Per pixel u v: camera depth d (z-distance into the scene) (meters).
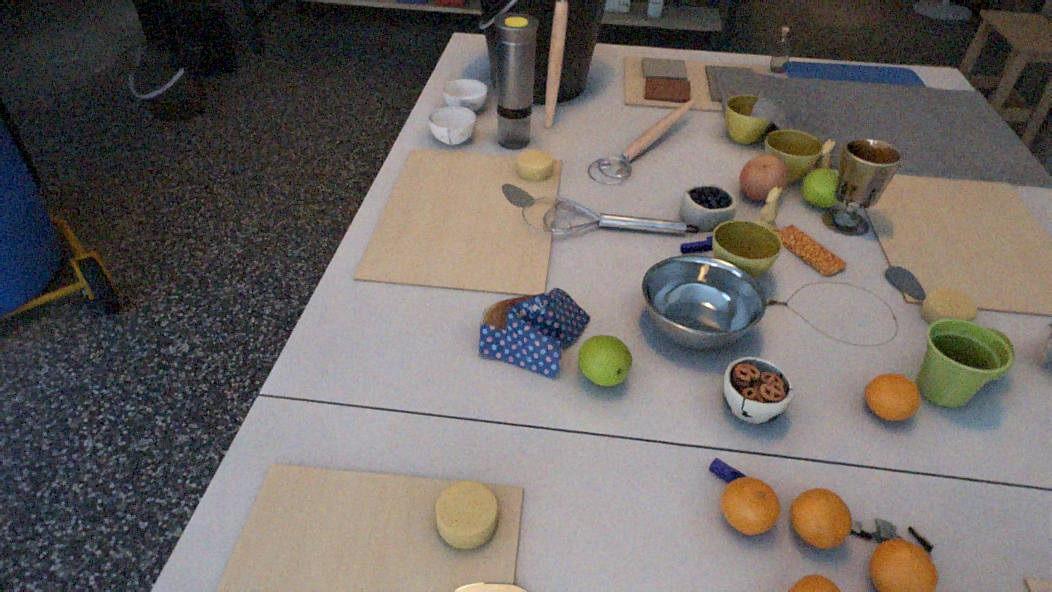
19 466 1.718
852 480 0.822
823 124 1.456
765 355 0.972
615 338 0.901
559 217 1.212
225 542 0.741
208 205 2.579
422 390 0.907
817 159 1.278
